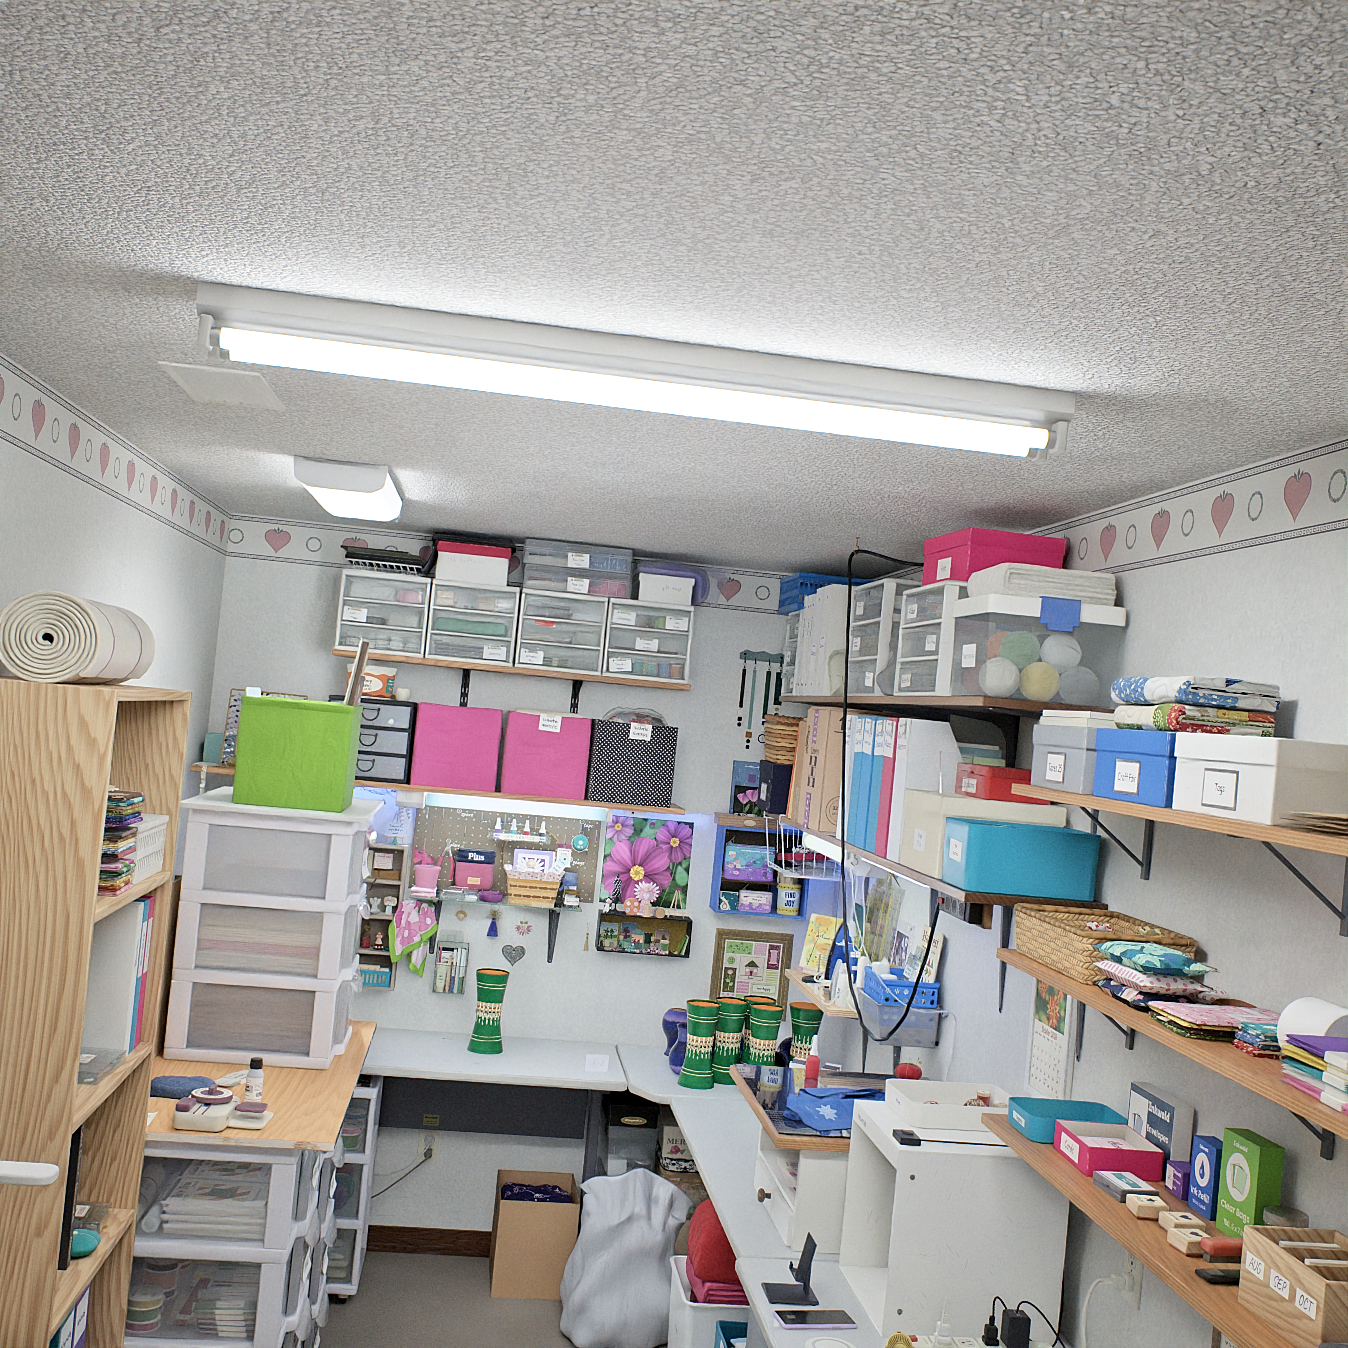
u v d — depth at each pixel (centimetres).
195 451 367.3
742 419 222.0
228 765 479.8
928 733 347.8
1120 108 121.6
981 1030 363.6
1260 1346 185.3
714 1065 474.6
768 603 523.5
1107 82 117.2
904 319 189.6
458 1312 461.2
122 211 176.1
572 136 139.1
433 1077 456.3
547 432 294.2
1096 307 176.5
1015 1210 290.1
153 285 209.3
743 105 128.3
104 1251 281.4
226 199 167.8
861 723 391.4
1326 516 232.7
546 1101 504.9
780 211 154.0
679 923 518.2
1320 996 221.5
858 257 166.5
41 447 294.8
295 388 274.2
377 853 505.7
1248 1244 198.8
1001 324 187.5
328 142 146.8
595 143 140.3
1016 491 309.6
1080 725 266.4
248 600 502.2
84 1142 303.5
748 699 522.4
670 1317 436.1
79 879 245.2
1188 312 175.0
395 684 507.8
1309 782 200.4
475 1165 509.2
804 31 113.5
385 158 149.7
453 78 128.6
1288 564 242.8
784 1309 295.9
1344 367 191.9
